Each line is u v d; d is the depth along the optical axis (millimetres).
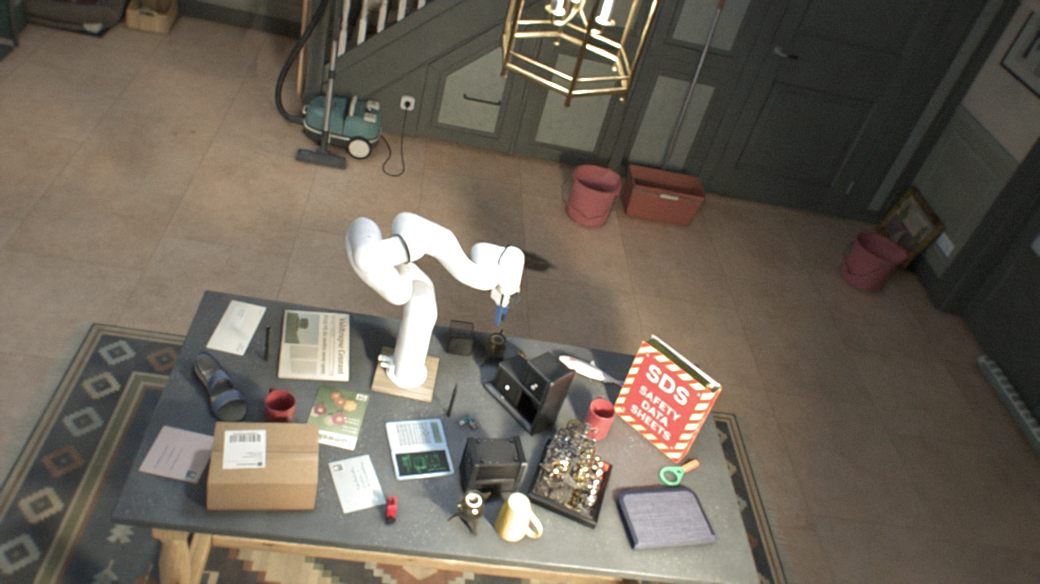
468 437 2249
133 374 3284
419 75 4979
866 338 4654
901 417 4181
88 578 2620
